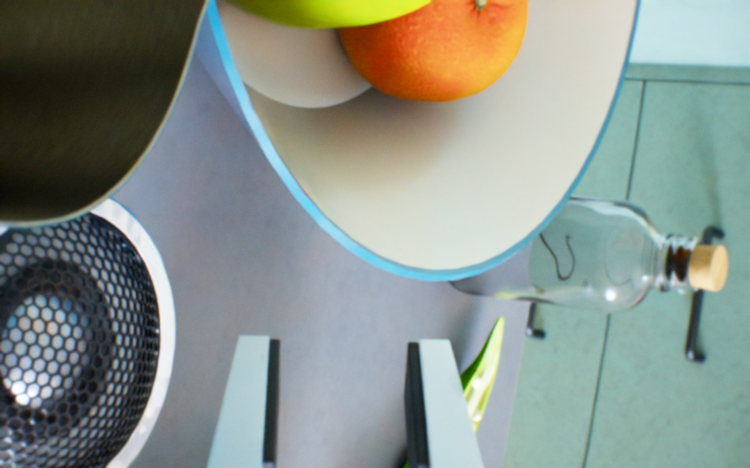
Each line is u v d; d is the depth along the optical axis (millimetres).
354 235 346
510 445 1462
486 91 447
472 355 516
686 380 1360
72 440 292
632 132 1443
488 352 503
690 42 1332
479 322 518
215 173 390
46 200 211
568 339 1444
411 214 393
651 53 1404
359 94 431
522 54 456
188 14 221
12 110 246
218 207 392
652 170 1422
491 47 405
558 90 453
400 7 348
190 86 378
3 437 282
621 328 1411
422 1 352
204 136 384
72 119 233
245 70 385
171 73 219
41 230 290
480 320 519
